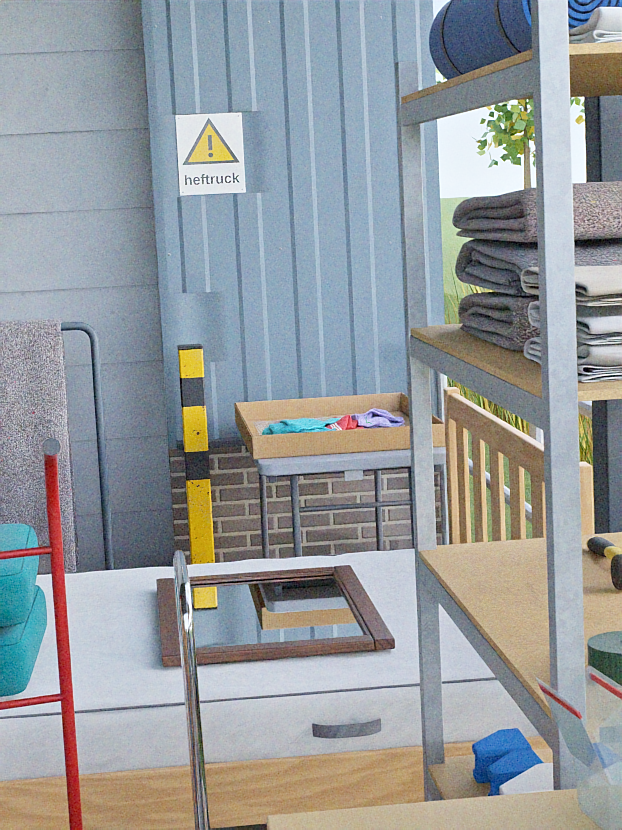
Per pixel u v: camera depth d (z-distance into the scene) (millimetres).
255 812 3543
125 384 6517
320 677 3676
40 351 5858
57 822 3498
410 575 4590
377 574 4605
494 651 2305
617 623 2371
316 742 3585
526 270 2235
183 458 6287
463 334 2685
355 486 6375
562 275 1882
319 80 6152
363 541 6407
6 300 6412
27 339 5849
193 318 6221
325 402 5925
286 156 6176
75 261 6411
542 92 1852
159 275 6185
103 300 6453
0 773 3520
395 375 6332
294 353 6279
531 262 2346
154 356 6504
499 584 2634
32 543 3914
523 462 3994
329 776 3550
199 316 6222
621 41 1910
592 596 2530
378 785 3565
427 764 2959
